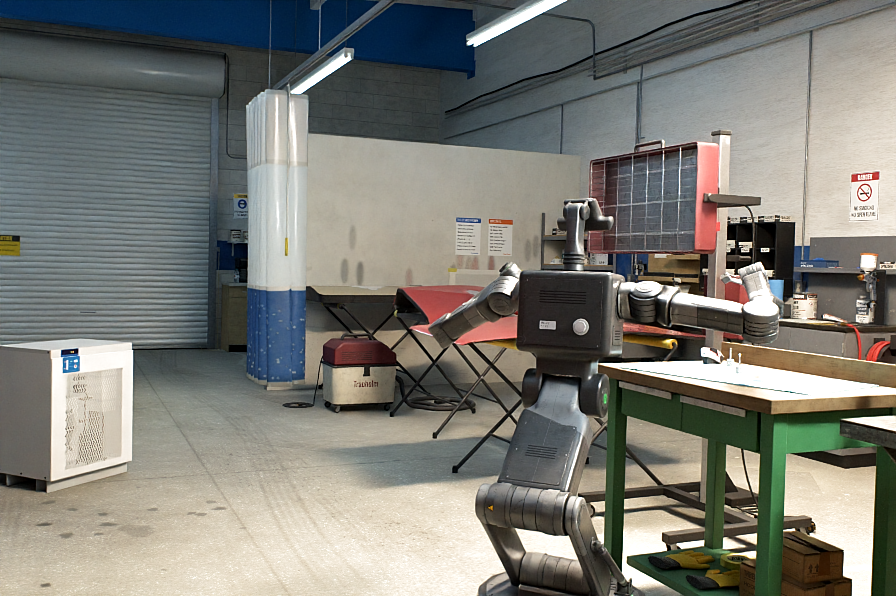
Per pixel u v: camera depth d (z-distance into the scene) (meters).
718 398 2.558
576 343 2.559
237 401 7.656
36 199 11.064
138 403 7.427
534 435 2.511
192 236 11.841
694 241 3.653
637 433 6.635
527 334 2.626
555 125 10.111
